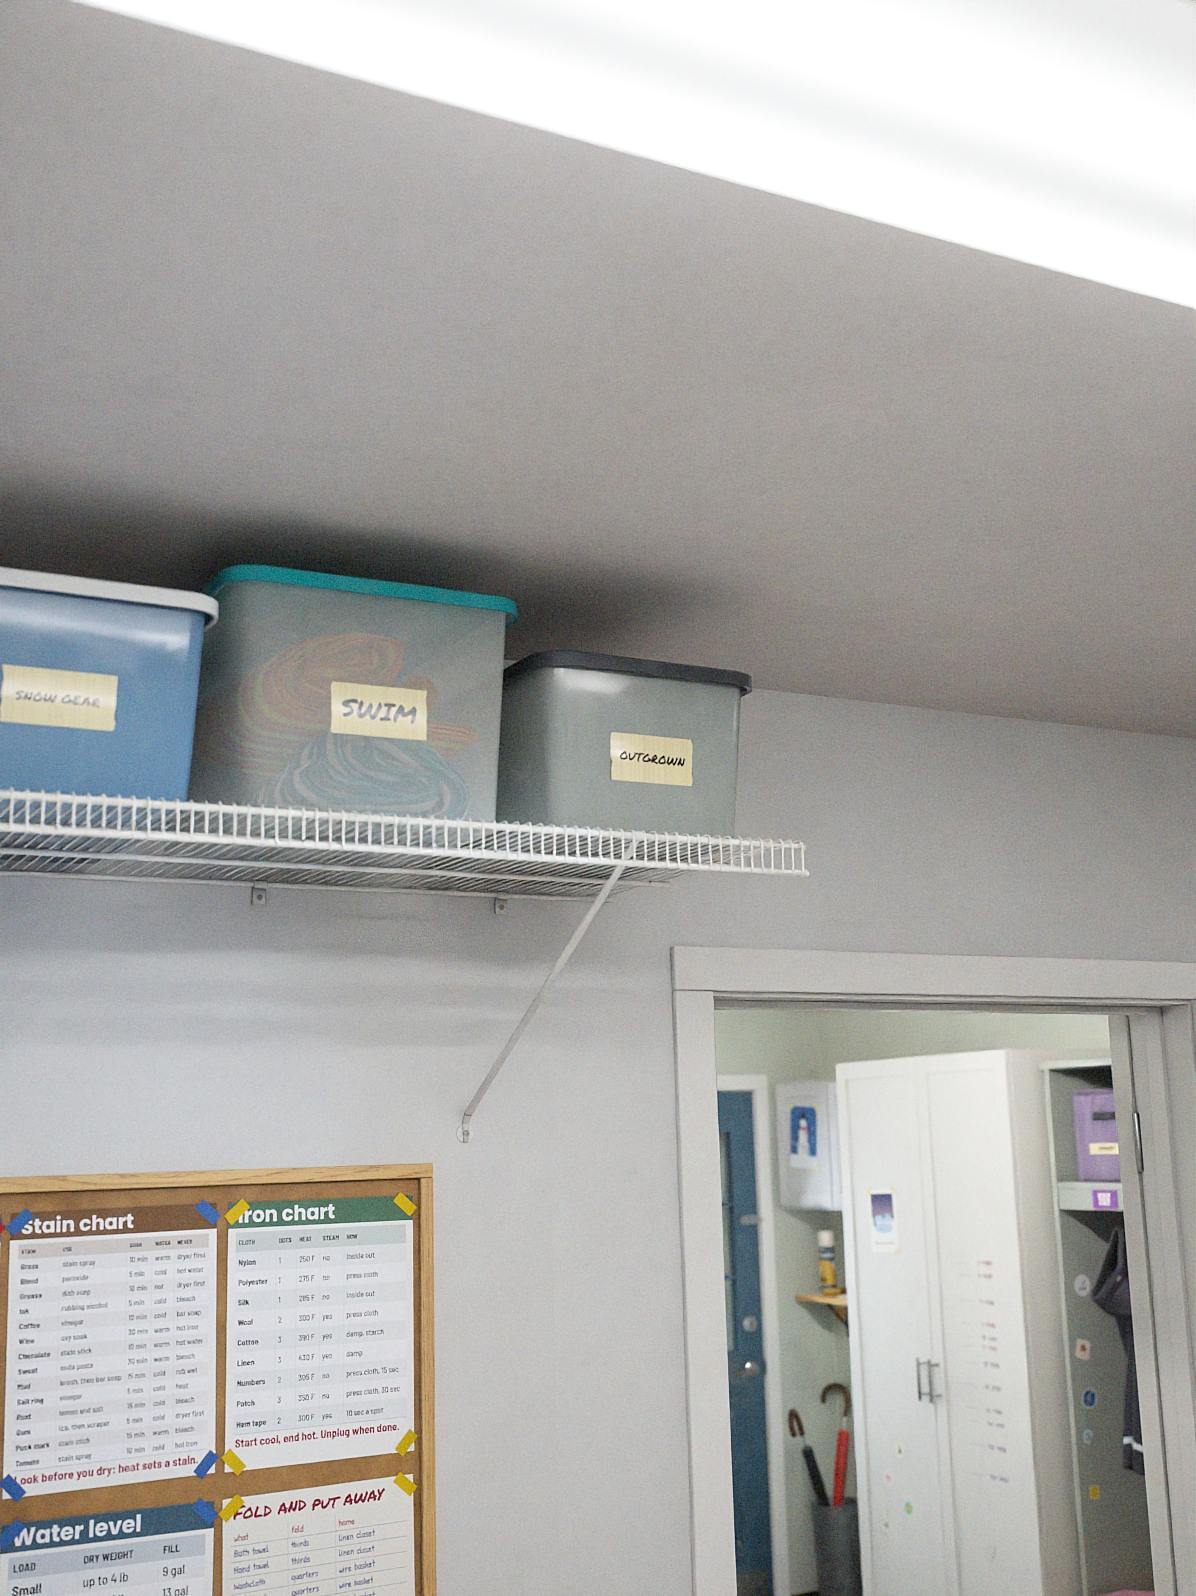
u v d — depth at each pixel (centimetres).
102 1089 188.3
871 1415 603.8
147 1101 190.4
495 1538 199.9
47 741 153.6
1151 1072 271.0
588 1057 216.8
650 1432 211.5
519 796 184.7
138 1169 188.6
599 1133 215.6
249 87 100.7
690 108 92.6
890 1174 603.7
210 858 183.2
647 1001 222.2
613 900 221.6
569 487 163.7
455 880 206.0
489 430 150.1
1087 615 209.4
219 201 112.7
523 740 184.0
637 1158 217.4
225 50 97.2
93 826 164.8
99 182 110.1
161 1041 192.3
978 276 125.4
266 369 137.2
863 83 90.9
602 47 87.3
